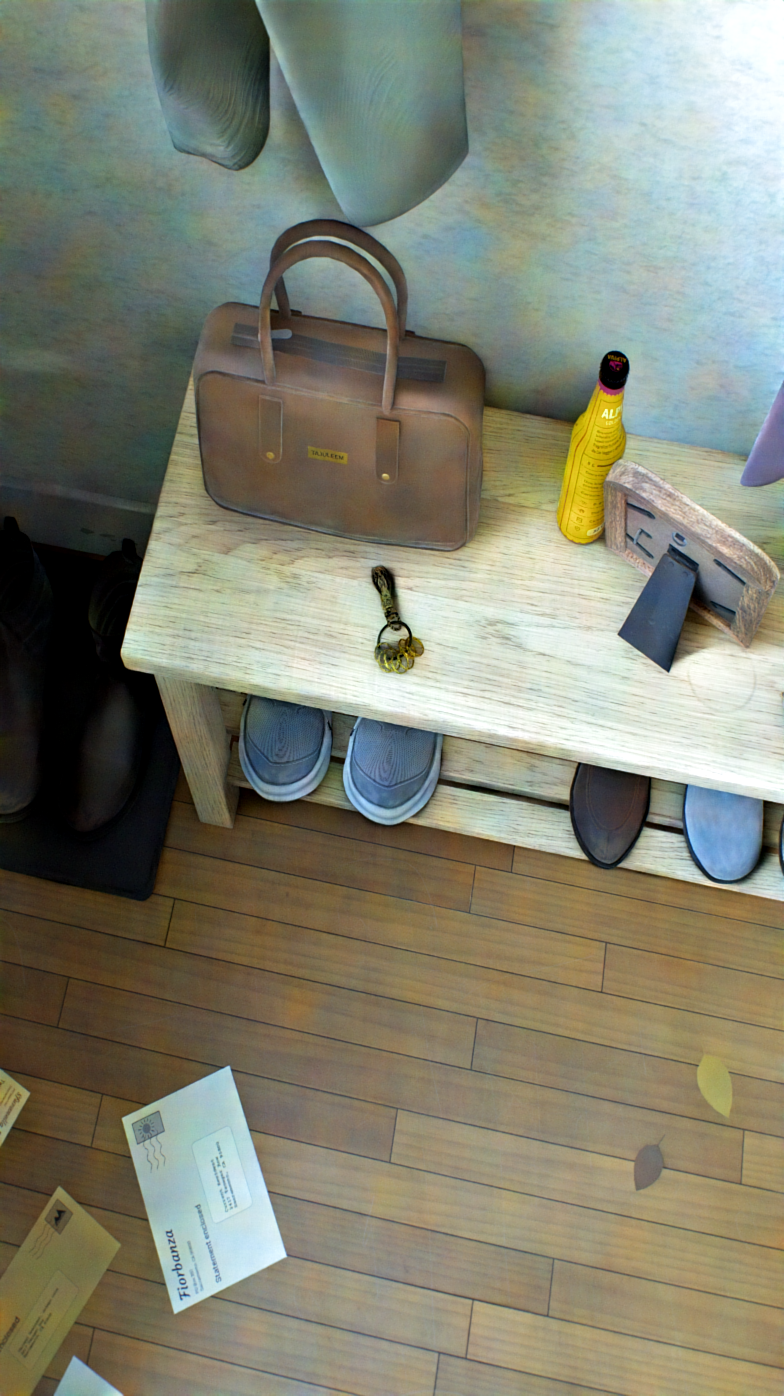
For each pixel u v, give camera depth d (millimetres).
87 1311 1480
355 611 1297
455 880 1672
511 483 1352
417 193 1025
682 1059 1585
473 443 1176
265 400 1158
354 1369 1456
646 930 1646
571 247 1208
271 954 1637
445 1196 1527
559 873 1675
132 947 1641
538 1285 1489
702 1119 1557
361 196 1008
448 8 904
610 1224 1513
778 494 1346
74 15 1102
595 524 1292
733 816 1506
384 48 914
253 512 1308
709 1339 1465
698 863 1530
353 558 1319
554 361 1343
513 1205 1522
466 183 1171
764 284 1194
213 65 943
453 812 1568
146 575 1313
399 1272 1495
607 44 1021
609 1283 1489
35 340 1494
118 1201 1525
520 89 1074
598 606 1297
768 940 1640
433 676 1270
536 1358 1459
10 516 1633
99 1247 1505
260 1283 1491
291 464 1215
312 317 1184
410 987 1620
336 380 1152
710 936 1642
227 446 1225
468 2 1016
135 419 1585
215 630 1290
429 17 897
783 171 1085
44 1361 1458
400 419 1153
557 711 1255
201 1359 1460
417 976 1626
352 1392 1447
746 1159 1539
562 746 1244
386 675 1270
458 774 1586
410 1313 1478
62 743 1741
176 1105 1566
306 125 944
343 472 1208
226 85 964
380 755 1529
